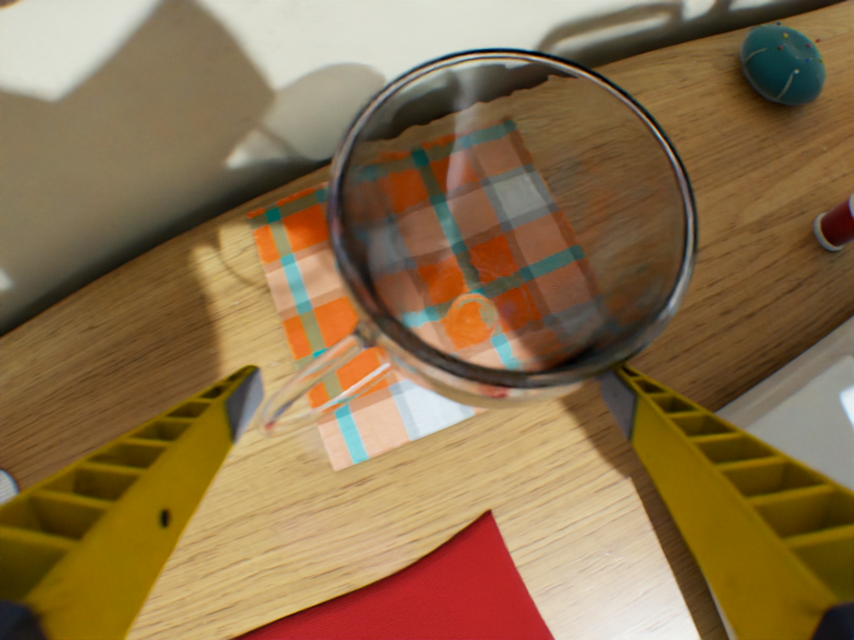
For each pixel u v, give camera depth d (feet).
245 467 0.824
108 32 0.510
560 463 0.818
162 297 0.900
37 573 0.199
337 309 0.874
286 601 0.769
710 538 0.247
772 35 0.893
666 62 1.013
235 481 0.819
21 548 0.194
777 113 0.983
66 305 0.901
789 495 0.223
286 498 0.811
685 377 0.847
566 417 0.836
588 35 0.971
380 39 0.766
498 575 0.772
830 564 0.190
